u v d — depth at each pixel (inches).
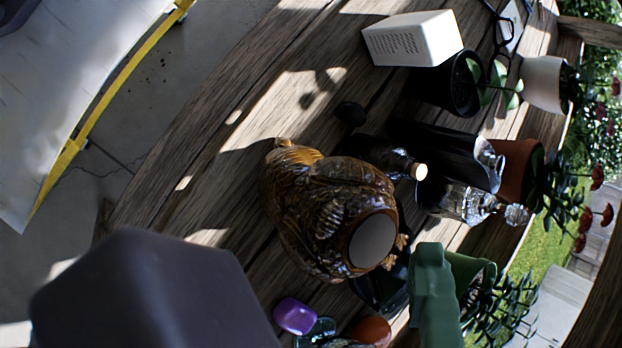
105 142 36.77
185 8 29.56
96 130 35.69
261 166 11.03
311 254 8.04
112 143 37.34
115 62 12.53
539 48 23.17
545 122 23.96
